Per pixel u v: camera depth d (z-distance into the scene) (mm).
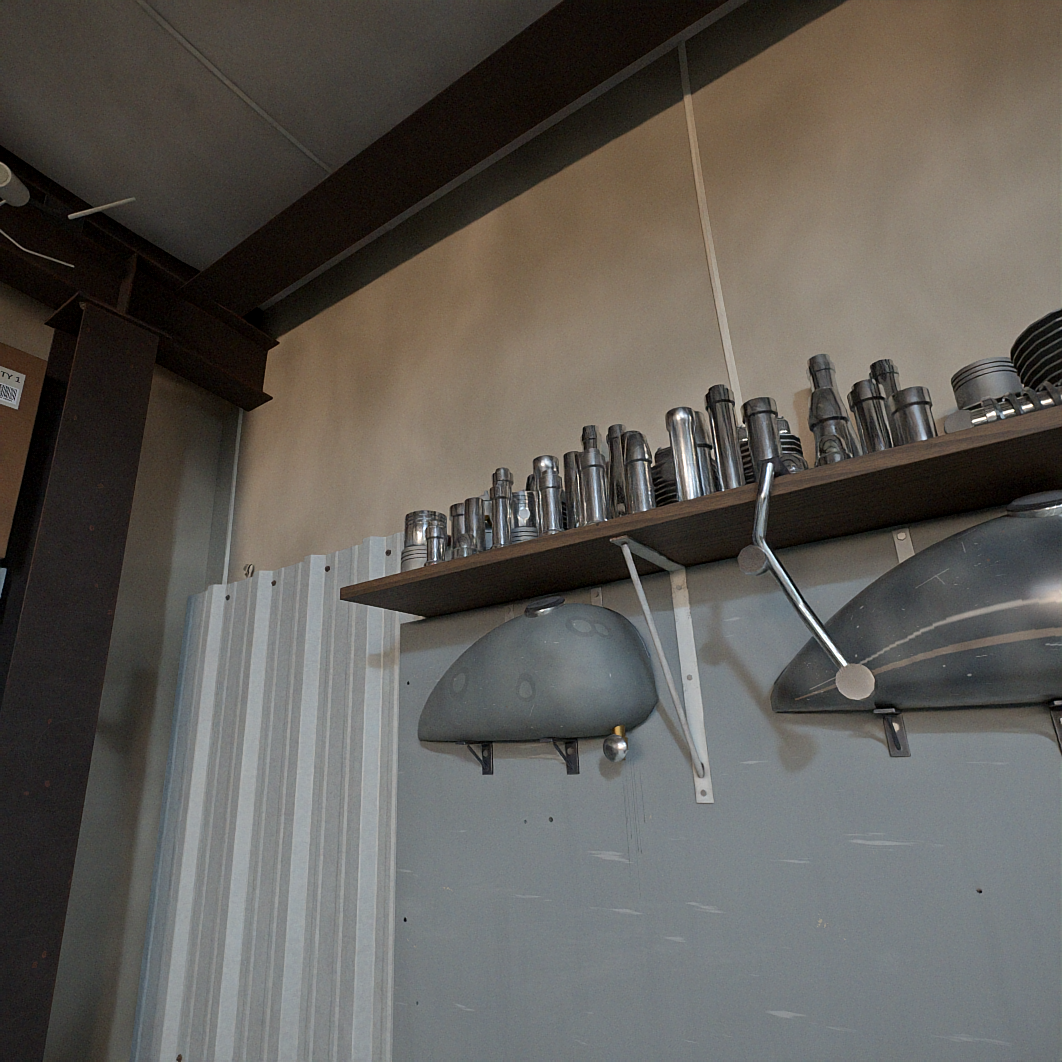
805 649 890
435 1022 1159
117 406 1902
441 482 1767
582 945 1044
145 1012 1714
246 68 1734
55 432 1932
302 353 2342
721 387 1037
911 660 767
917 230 1214
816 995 854
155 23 1635
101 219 2138
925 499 842
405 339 2010
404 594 1200
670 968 962
